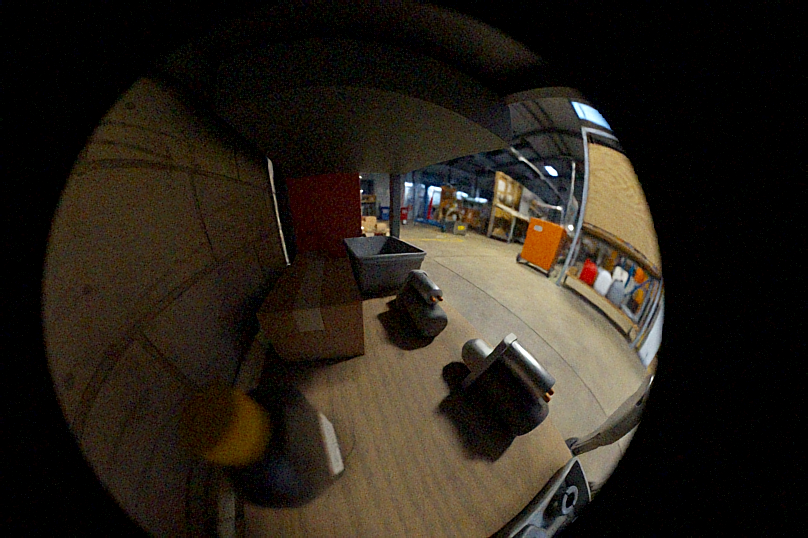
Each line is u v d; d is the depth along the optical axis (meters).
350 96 0.105
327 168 0.482
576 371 0.227
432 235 2.773
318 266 0.406
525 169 4.733
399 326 0.402
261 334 0.440
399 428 0.195
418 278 0.366
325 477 0.067
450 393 0.229
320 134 0.216
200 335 0.194
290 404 0.084
